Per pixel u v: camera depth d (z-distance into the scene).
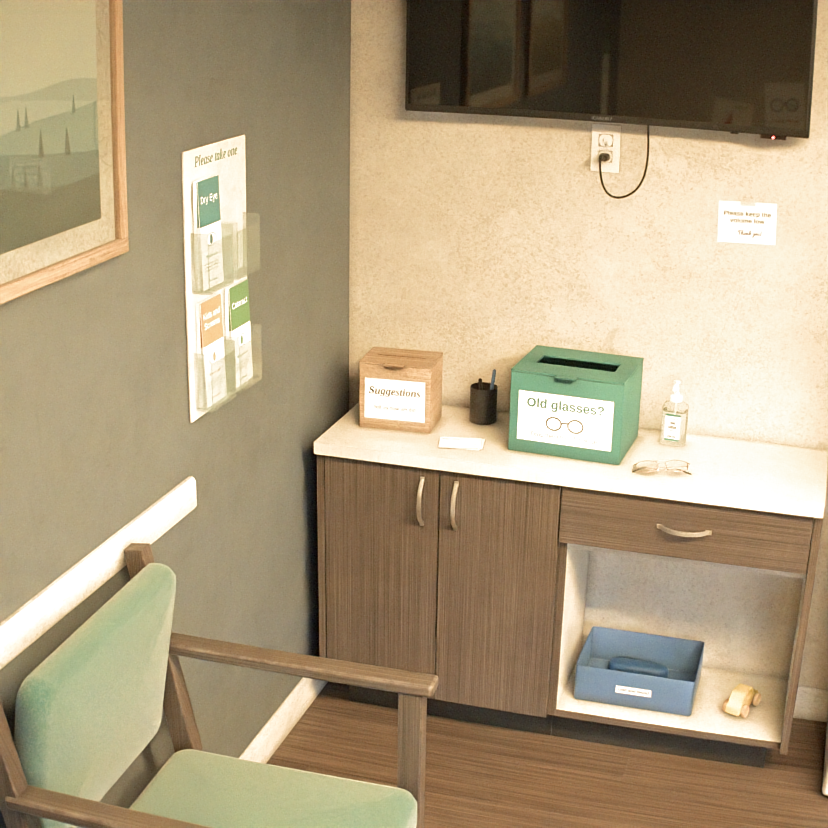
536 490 3.078
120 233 2.250
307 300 3.186
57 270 2.069
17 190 1.950
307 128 3.054
